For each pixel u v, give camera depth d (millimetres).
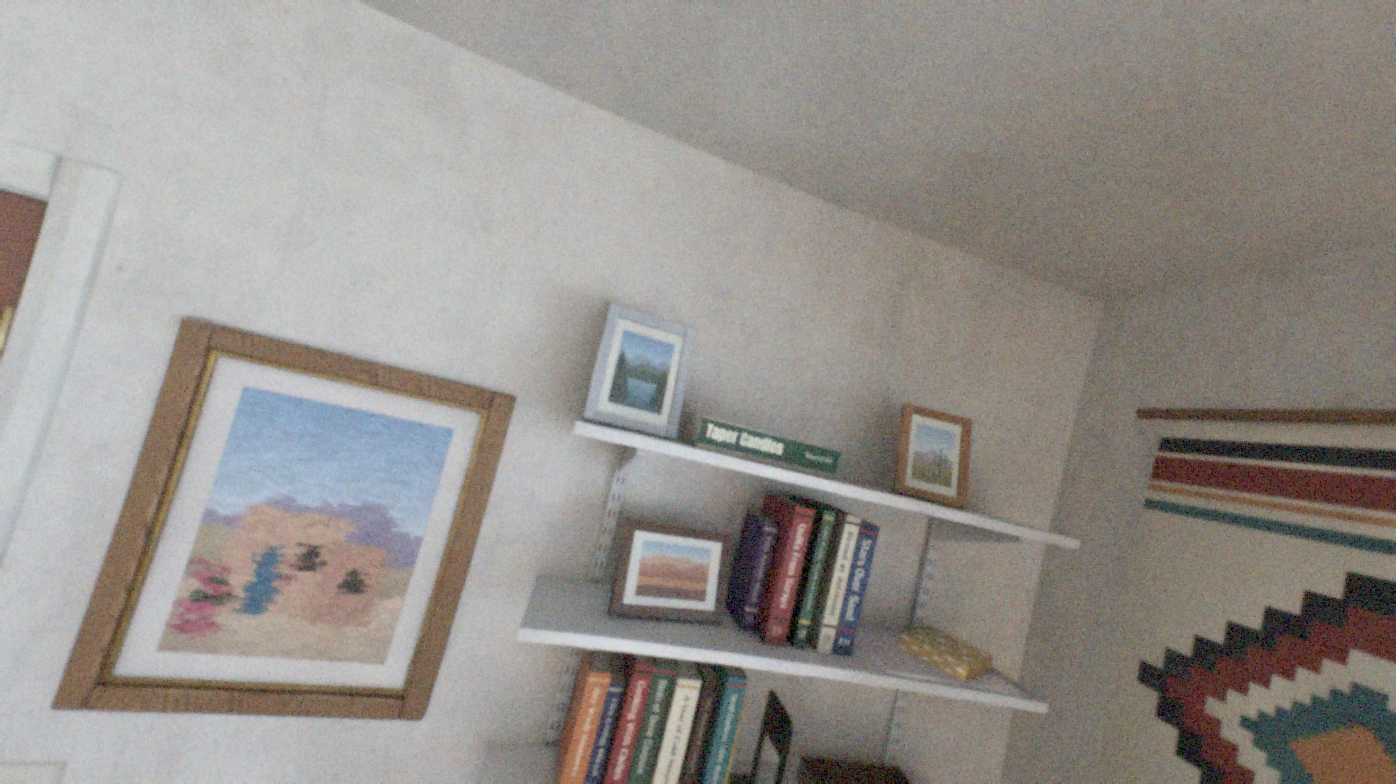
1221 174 805
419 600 935
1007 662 1274
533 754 957
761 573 941
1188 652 970
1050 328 1277
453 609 935
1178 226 949
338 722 925
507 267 965
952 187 969
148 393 849
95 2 827
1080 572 1200
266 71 875
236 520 868
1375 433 835
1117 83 683
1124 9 592
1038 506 1285
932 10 637
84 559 839
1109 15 601
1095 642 1138
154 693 841
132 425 846
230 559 868
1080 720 1134
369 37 907
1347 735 797
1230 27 592
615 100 961
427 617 932
